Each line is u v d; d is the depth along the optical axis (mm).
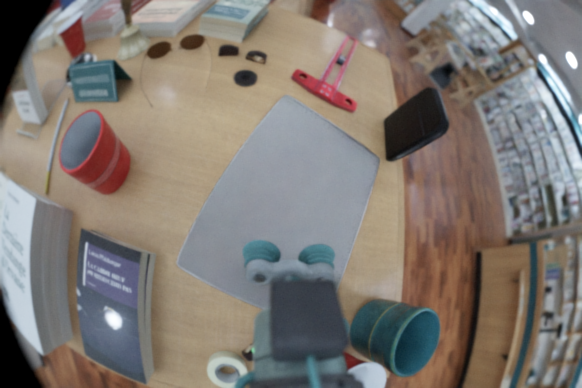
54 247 69
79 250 98
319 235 295
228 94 278
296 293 83
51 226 67
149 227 188
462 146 2513
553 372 973
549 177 2324
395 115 387
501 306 1506
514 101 2925
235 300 223
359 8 2408
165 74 225
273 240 262
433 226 1695
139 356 107
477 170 2627
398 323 216
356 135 384
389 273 346
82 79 96
